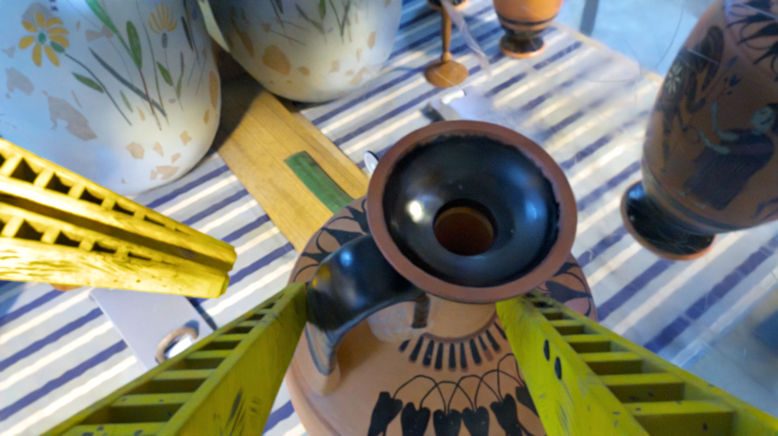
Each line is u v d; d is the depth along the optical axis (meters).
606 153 0.254
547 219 0.132
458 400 0.162
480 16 0.277
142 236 0.188
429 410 0.161
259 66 0.601
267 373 0.117
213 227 0.636
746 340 0.241
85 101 0.523
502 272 0.128
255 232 0.628
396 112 0.399
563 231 0.126
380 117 0.423
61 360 0.543
